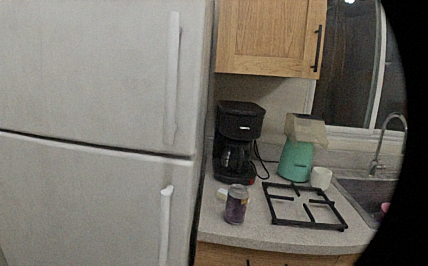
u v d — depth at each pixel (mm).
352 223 621
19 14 479
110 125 482
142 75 440
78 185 541
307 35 716
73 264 623
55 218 592
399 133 1019
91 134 499
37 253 659
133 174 495
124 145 485
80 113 494
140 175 492
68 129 511
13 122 552
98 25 439
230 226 642
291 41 740
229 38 781
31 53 492
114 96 465
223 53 797
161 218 432
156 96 443
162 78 432
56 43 471
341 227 586
